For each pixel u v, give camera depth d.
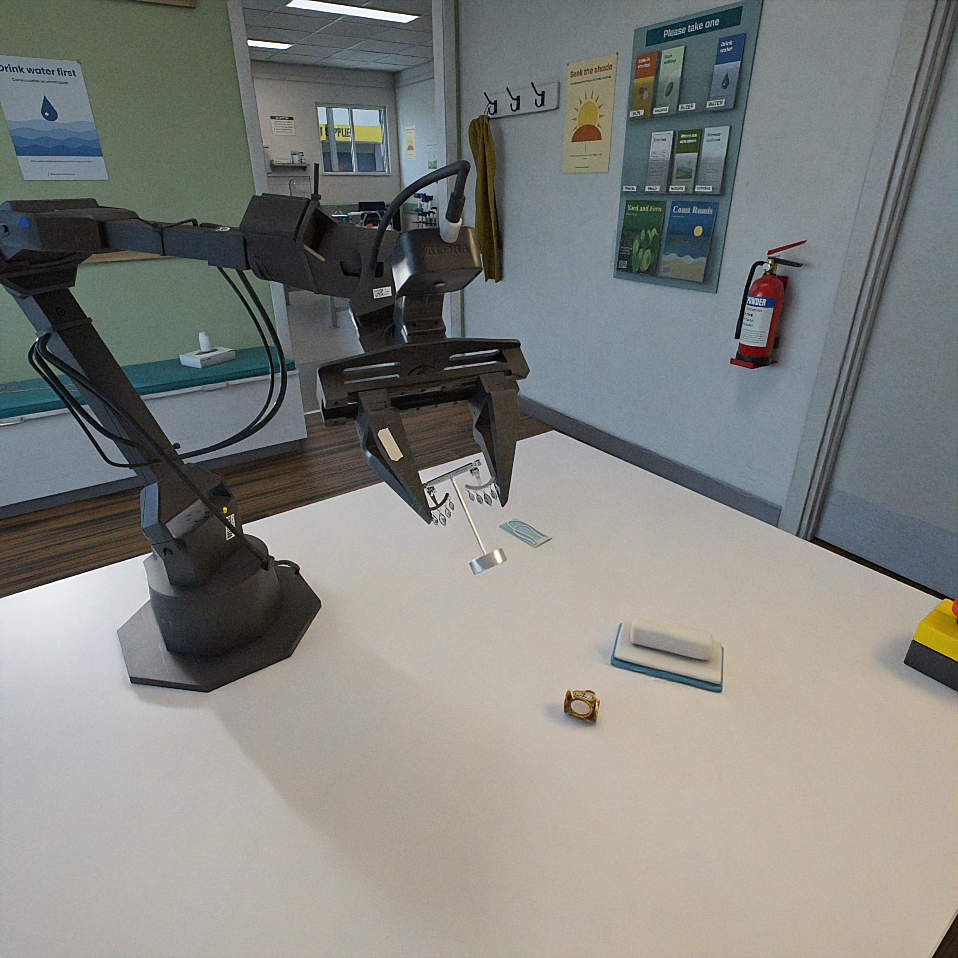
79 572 2.064
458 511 0.915
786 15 1.814
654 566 0.779
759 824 0.466
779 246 2.002
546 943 0.394
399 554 0.810
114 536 2.274
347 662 0.628
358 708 0.573
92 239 0.487
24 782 0.505
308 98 7.875
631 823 0.468
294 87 7.741
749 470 2.310
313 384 3.982
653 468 2.712
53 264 0.548
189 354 2.707
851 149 1.757
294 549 0.824
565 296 2.932
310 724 0.556
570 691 0.589
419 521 0.889
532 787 0.496
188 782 0.503
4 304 2.489
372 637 0.662
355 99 8.195
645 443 2.729
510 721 0.557
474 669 0.617
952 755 0.520
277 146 7.875
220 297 2.935
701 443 2.468
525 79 2.796
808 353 2.010
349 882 0.430
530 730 0.548
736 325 2.205
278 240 0.439
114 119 2.473
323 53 7.074
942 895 0.419
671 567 0.777
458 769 0.512
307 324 5.696
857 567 0.773
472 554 0.809
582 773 0.508
